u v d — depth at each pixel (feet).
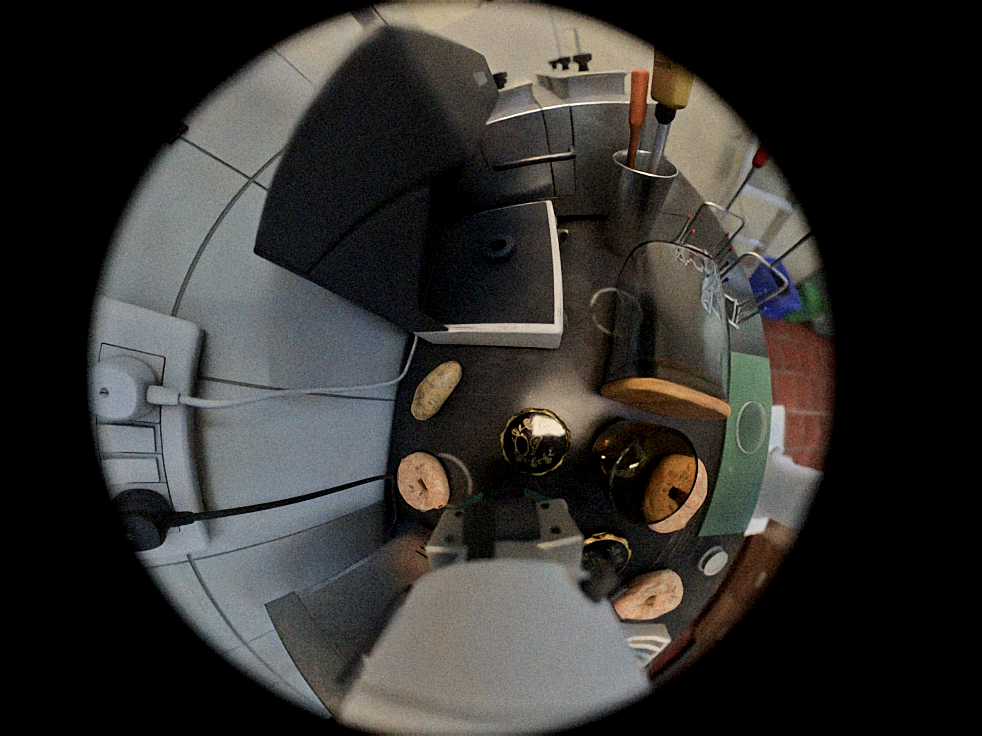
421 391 0.767
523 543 0.202
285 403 0.461
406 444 0.890
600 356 0.570
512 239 0.545
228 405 0.215
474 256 0.654
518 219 0.595
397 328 0.937
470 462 0.723
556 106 0.195
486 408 0.738
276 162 0.206
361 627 0.164
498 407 0.717
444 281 0.696
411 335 1.009
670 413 0.342
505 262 0.585
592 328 0.598
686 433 0.356
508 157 0.444
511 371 0.719
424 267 0.694
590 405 0.561
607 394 0.459
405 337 1.000
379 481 0.868
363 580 0.326
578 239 0.663
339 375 0.662
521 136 0.342
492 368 0.758
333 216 0.167
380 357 0.856
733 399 0.251
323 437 0.596
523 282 0.542
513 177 0.536
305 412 0.530
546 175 0.484
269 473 0.378
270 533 0.314
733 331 0.271
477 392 0.769
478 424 0.740
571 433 0.574
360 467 0.759
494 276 0.595
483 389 0.759
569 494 0.524
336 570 0.514
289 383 0.475
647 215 0.321
